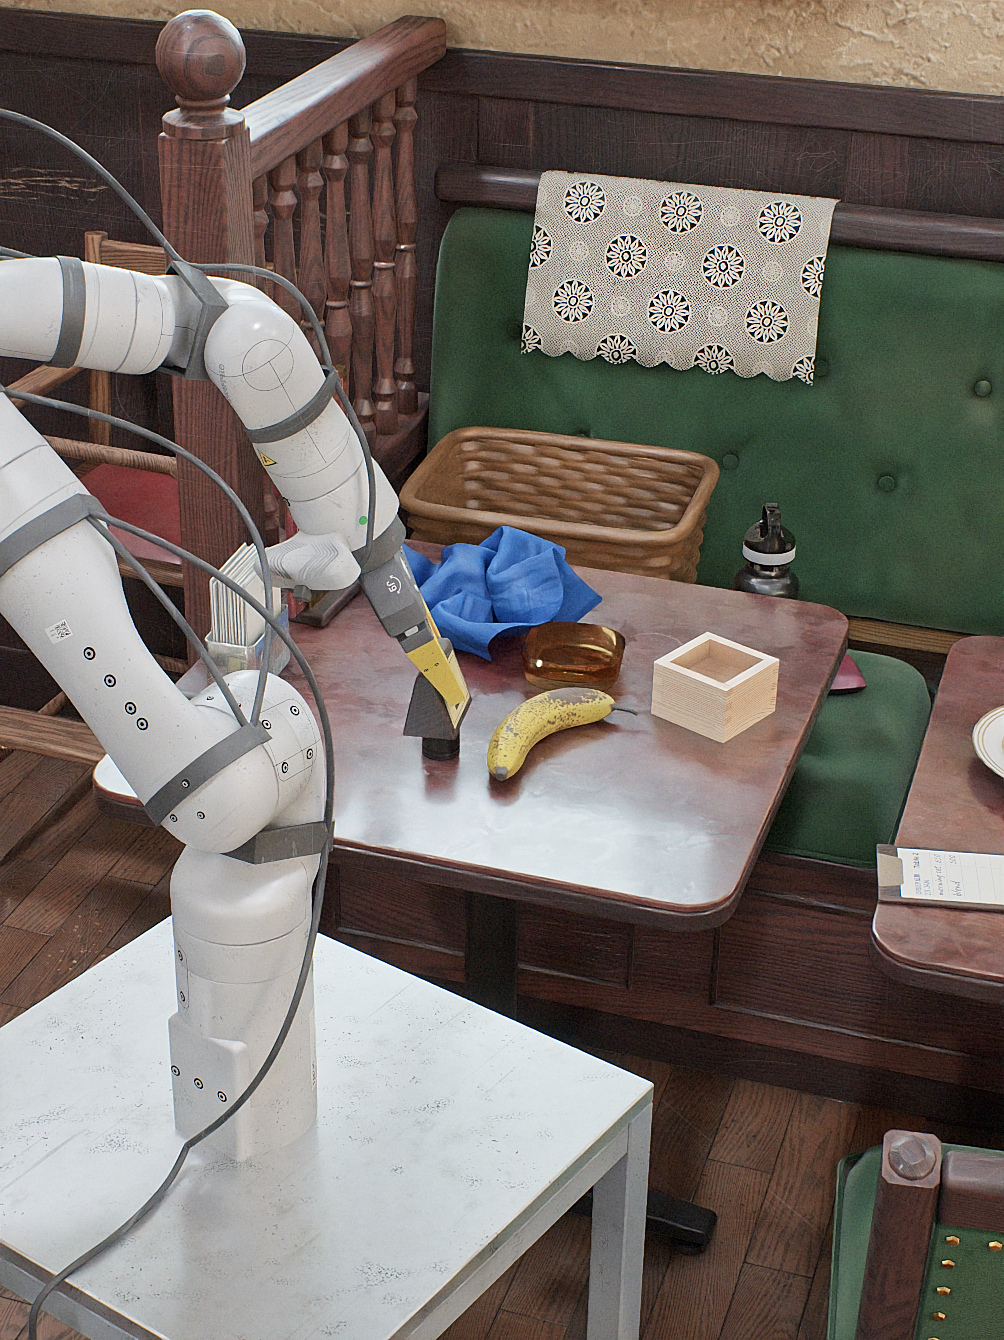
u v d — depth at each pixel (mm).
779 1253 2409
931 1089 2590
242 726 1369
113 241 2916
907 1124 2601
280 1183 1491
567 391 2776
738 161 2715
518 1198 1481
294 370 1541
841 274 2637
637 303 2704
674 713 2123
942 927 1834
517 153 2794
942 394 2633
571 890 1886
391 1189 1487
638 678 2206
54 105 2966
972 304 2593
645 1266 2388
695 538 2623
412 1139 1532
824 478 2707
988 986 1785
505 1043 1627
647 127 2731
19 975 2830
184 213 2196
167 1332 1370
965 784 2036
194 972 1457
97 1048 1615
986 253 2589
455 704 1740
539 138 2779
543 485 2748
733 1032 2603
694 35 2670
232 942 1434
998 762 2033
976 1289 1386
